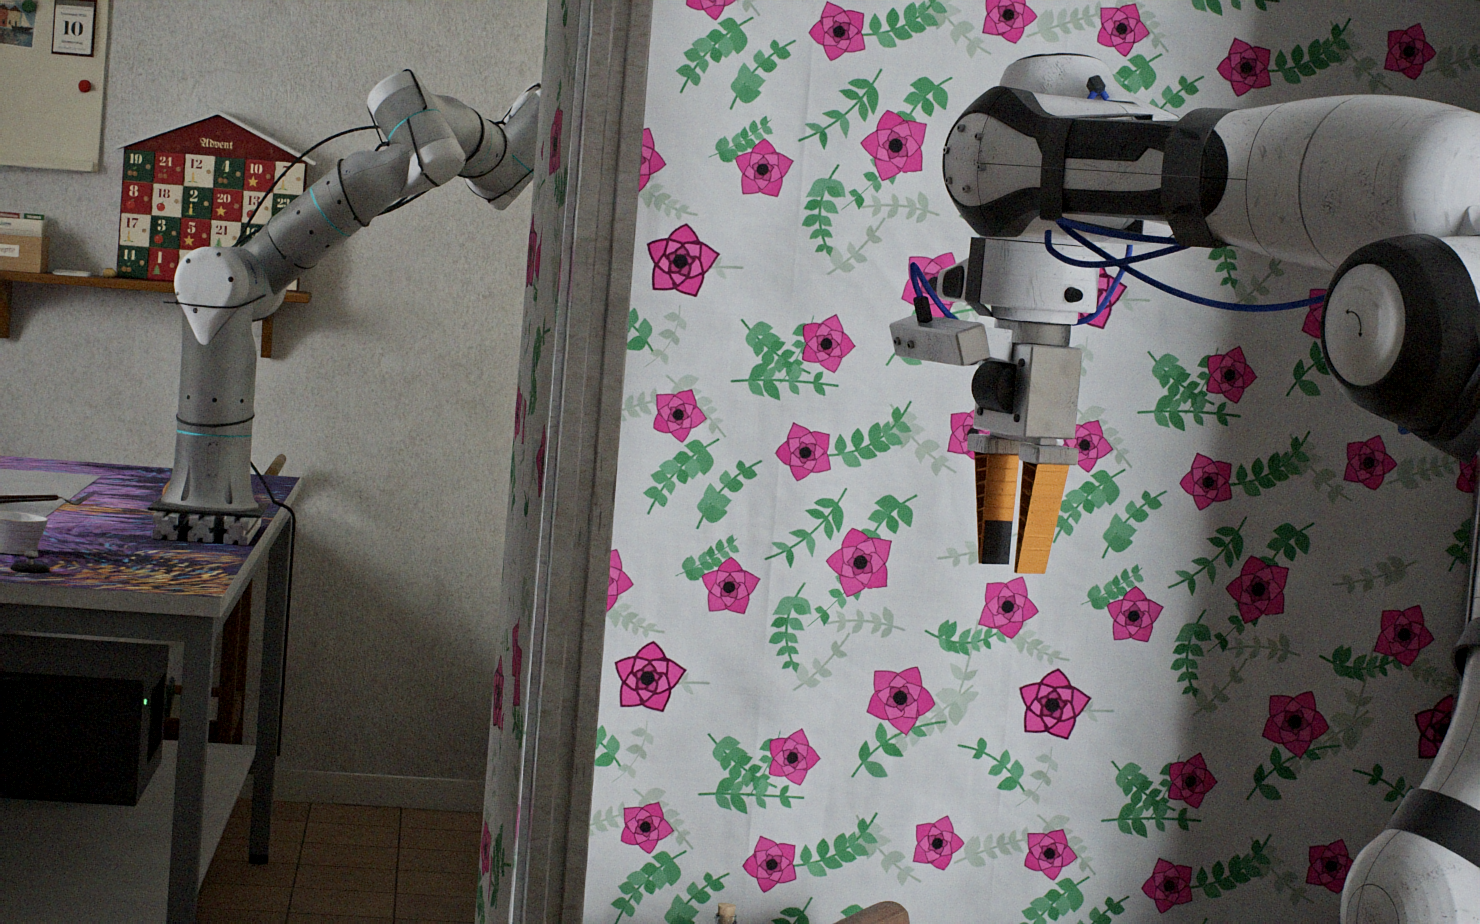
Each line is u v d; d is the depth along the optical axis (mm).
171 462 6484
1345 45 2587
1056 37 2557
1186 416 2597
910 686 2593
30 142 6381
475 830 6424
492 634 6590
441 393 6532
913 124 2553
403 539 6551
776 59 2539
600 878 2584
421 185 4847
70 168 6346
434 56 6466
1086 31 2561
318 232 4860
